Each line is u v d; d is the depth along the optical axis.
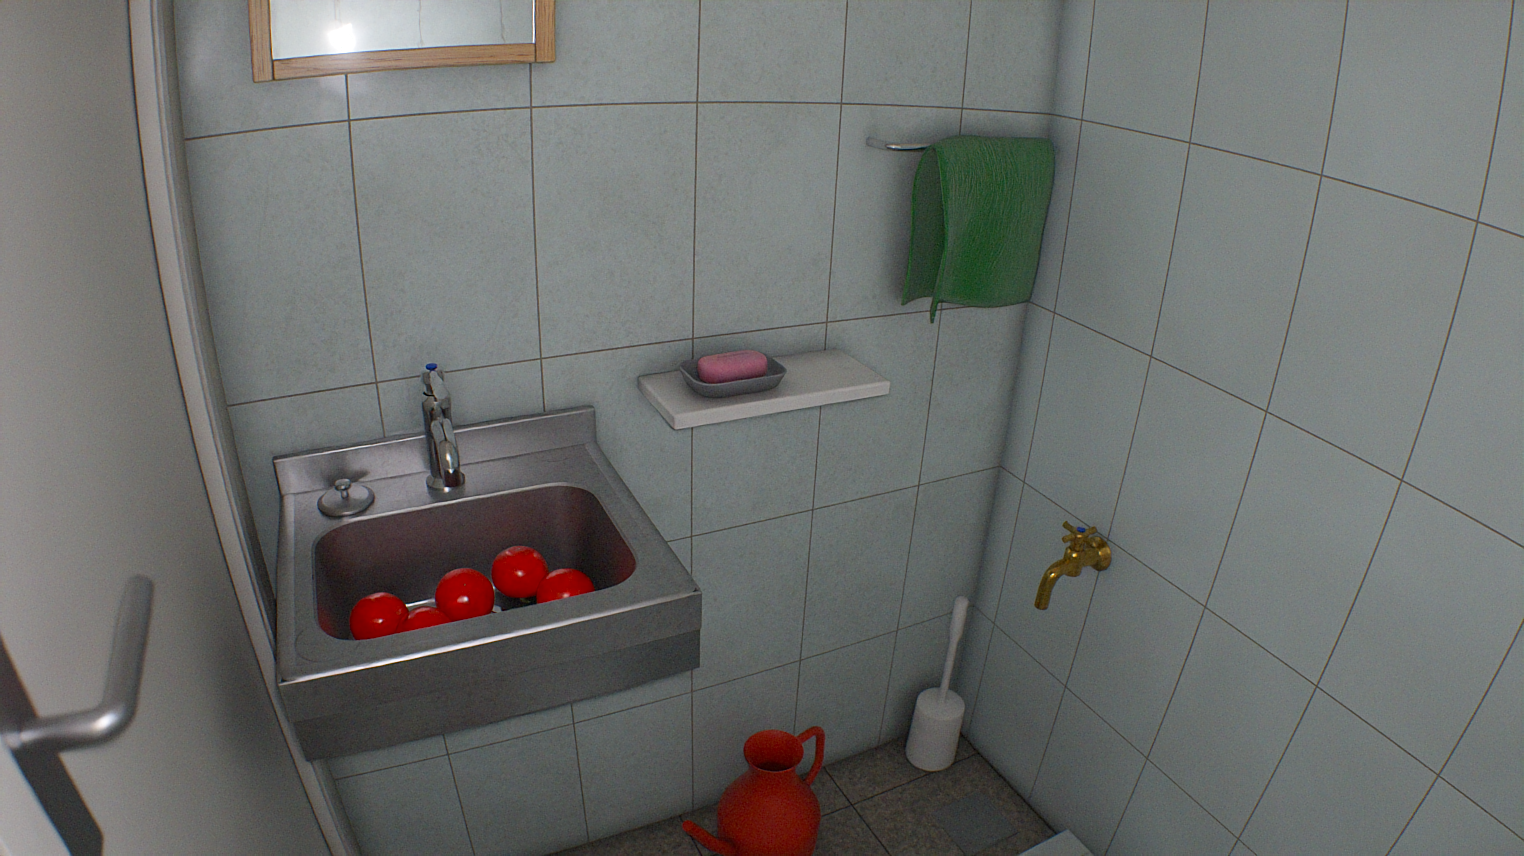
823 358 1.192
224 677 0.728
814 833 1.355
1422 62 0.717
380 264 0.907
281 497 0.942
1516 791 0.706
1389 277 0.811
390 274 0.917
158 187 0.679
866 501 1.381
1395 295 0.809
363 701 0.709
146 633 0.355
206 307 0.824
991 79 1.163
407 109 0.853
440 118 0.873
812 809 1.364
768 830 1.316
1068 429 1.327
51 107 0.422
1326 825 0.952
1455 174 0.715
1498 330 0.704
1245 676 1.067
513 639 0.755
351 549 0.915
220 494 0.819
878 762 1.638
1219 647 1.105
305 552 0.843
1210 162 1.002
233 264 0.830
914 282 1.228
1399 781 0.852
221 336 0.853
